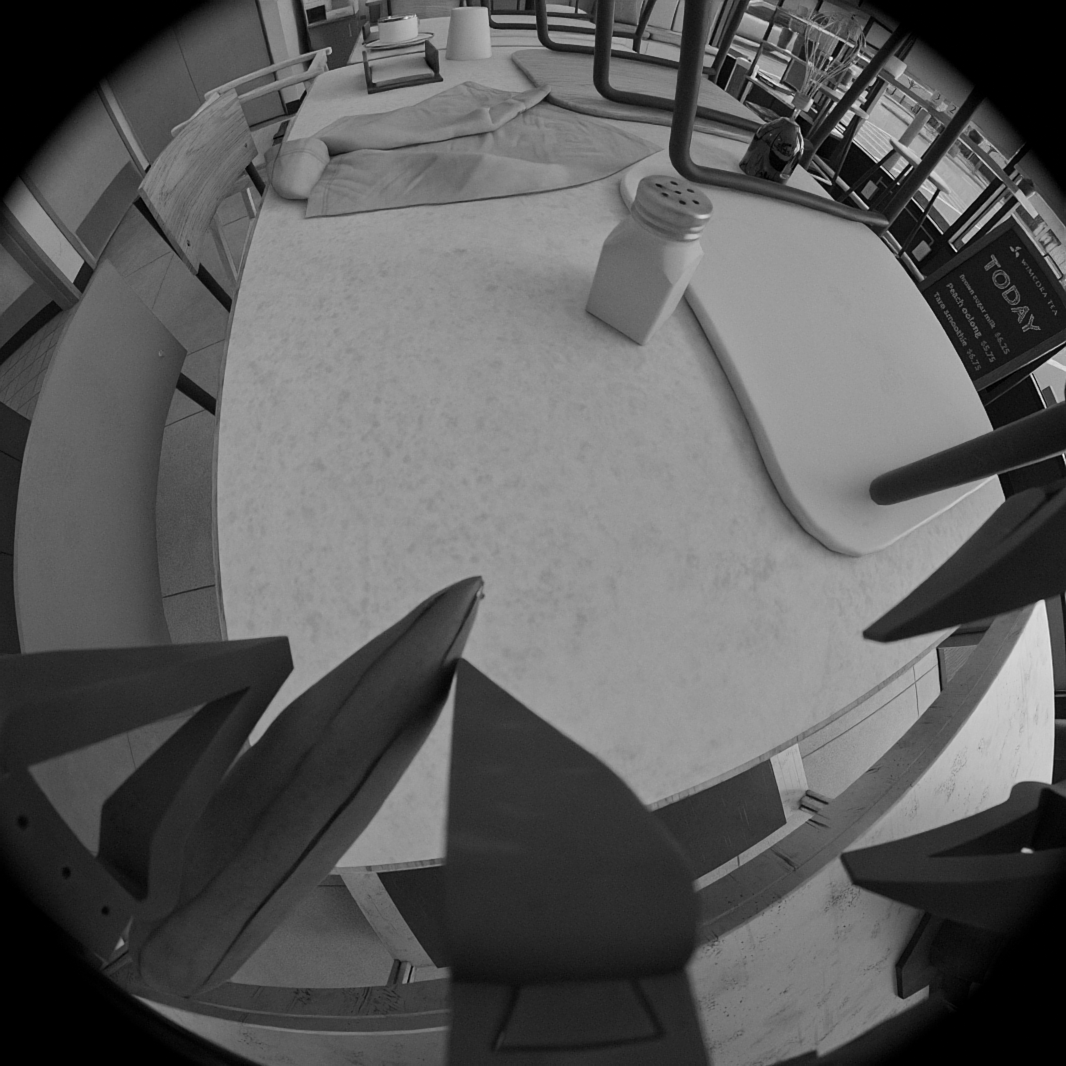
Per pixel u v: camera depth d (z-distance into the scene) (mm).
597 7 183
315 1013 124
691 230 160
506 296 240
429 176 249
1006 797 168
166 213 278
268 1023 102
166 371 318
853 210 295
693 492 220
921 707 959
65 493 184
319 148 241
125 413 262
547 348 233
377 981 658
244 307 226
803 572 216
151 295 1064
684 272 182
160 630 274
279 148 228
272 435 207
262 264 236
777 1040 115
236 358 216
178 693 55
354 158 252
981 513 250
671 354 240
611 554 208
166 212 278
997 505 258
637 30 440
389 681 83
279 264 237
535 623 197
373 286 235
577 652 196
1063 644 869
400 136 265
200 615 852
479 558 202
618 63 395
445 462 211
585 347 235
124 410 260
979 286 812
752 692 198
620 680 195
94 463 221
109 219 1078
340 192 248
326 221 250
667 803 183
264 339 221
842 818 190
